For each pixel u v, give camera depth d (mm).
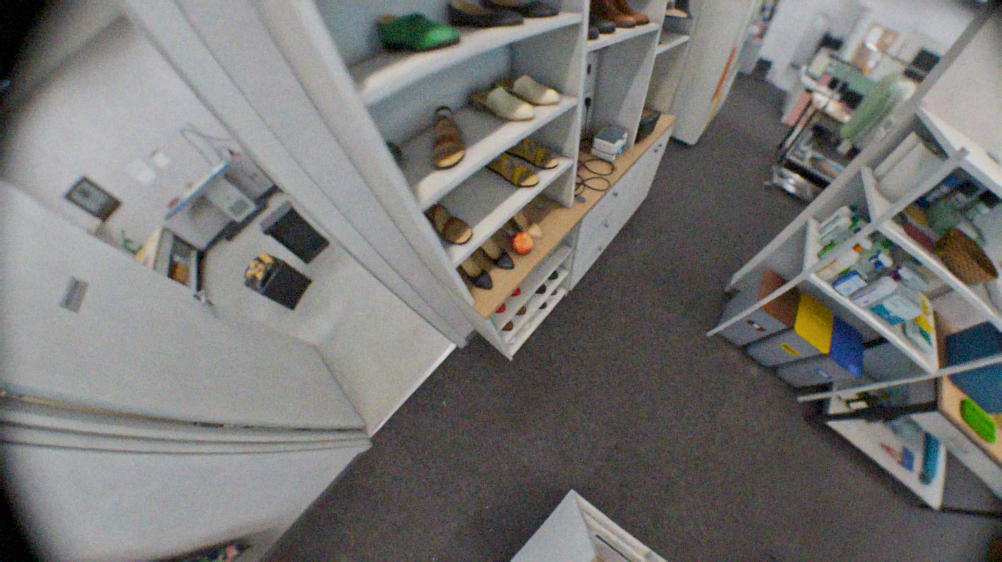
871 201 583
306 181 504
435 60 347
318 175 529
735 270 1887
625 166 1280
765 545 953
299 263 2389
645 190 2057
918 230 484
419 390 1660
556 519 1063
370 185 611
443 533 1209
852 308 753
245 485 737
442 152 586
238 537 793
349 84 276
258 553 981
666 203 2313
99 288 442
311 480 1129
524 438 1466
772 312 1185
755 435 1286
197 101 1860
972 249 364
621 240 2132
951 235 381
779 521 1002
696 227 2141
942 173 313
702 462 1270
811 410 1280
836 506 945
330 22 347
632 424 1441
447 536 1200
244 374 939
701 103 2269
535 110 675
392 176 419
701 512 1129
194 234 2556
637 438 1397
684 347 1637
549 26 458
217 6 203
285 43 271
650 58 919
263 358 1162
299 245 2191
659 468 1293
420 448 1470
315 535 1177
